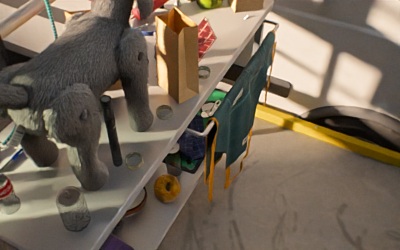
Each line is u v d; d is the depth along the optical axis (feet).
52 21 3.909
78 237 3.435
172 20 4.262
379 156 7.249
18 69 3.221
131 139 4.145
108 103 3.357
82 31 3.351
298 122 7.652
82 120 3.149
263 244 6.254
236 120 5.228
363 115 7.152
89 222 3.528
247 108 5.334
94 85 3.347
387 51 6.313
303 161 7.302
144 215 5.448
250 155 7.385
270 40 5.536
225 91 7.022
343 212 6.627
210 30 5.380
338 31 6.467
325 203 6.736
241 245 6.242
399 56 6.277
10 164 3.930
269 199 6.780
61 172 3.872
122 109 4.422
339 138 7.405
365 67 6.648
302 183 6.993
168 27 3.967
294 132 7.753
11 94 2.834
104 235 3.487
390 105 6.881
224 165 7.235
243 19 5.553
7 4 9.740
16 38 10.537
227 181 6.106
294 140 7.623
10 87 2.860
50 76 3.022
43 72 3.006
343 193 6.865
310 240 6.302
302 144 7.561
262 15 5.621
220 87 7.101
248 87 5.186
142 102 3.925
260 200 6.767
